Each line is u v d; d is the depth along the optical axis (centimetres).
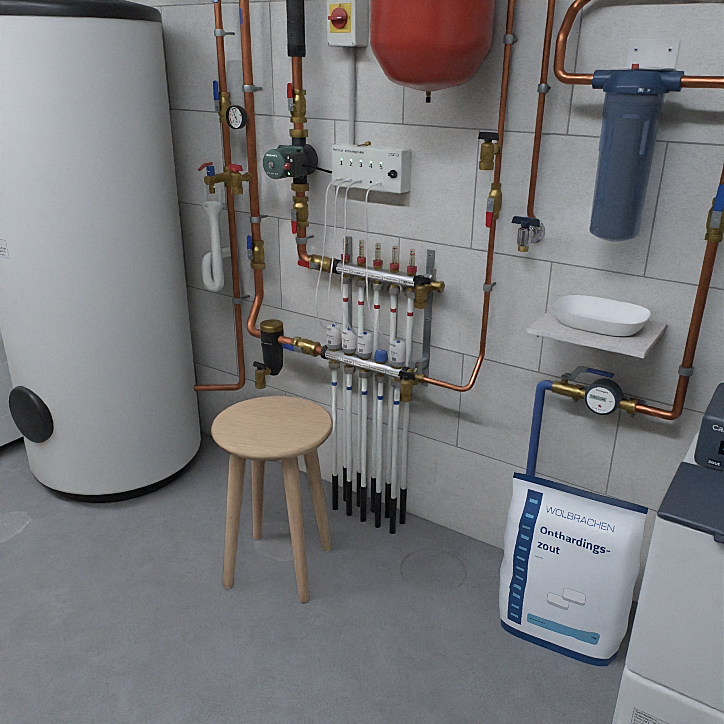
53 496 233.6
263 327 214.7
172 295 217.9
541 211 169.6
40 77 174.5
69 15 171.5
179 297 222.6
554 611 169.7
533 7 155.4
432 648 174.9
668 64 144.2
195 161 228.5
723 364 157.8
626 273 163.2
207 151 224.1
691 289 156.4
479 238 181.1
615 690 163.8
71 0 171.5
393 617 184.5
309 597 191.0
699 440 140.3
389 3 143.2
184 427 235.4
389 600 190.3
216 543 211.8
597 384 166.3
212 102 216.2
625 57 148.5
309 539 214.1
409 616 184.9
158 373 219.0
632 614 186.4
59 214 188.0
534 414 181.0
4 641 175.6
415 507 224.5
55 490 236.3
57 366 205.5
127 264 200.6
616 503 156.7
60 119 179.2
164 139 204.0
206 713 156.9
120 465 221.3
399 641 176.9
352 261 206.3
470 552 209.2
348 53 184.6
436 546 211.6
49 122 178.8
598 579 160.9
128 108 188.1
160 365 218.8
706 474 136.5
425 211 187.3
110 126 185.7
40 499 231.9
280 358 219.9
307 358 229.5
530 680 166.2
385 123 185.3
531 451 185.0
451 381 200.7
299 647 174.8
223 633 178.8
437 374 202.6
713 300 154.6
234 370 251.7
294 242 216.3
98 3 175.0
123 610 185.9
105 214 192.3
